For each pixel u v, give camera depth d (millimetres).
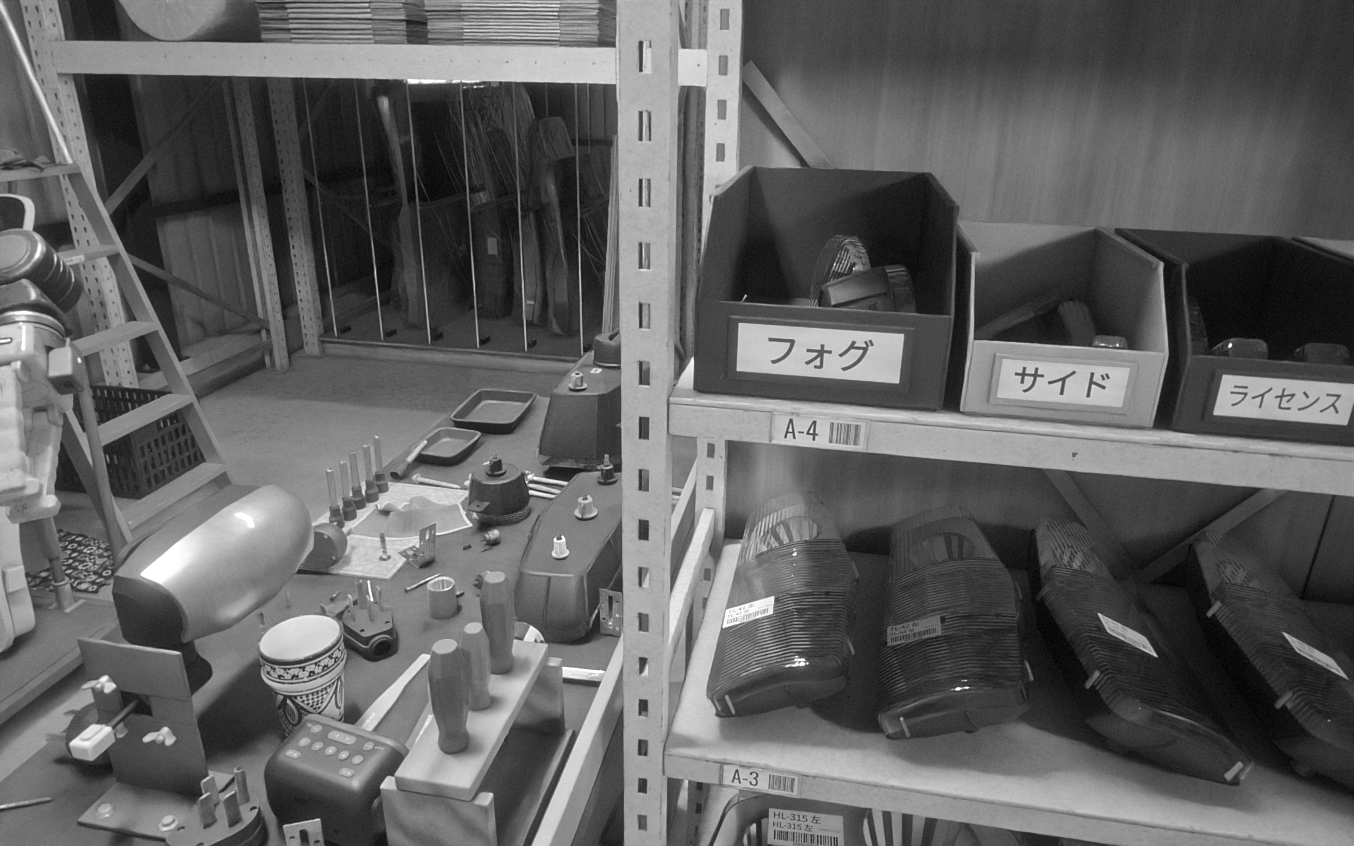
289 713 911
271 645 931
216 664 1062
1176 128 1001
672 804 1723
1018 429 693
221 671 1050
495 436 1747
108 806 839
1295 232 1015
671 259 709
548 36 2888
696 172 3935
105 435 2586
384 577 1246
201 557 869
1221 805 816
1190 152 1007
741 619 954
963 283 735
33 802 852
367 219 5946
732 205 884
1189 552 1112
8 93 3330
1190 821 798
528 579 1131
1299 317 780
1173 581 1192
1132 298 749
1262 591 980
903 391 711
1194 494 1145
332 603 1189
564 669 1052
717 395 746
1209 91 982
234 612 887
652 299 710
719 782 875
